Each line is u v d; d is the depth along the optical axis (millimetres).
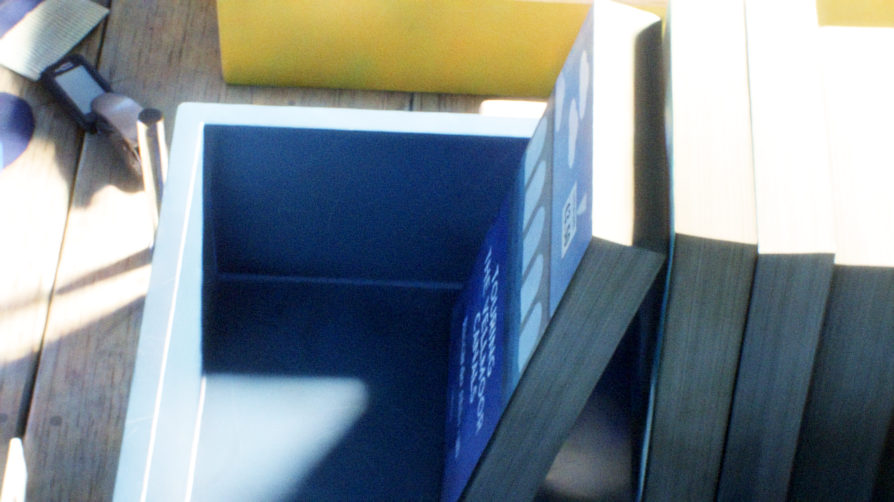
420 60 1177
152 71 1202
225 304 1090
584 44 933
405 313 1088
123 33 1220
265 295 1094
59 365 1079
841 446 938
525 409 930
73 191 1161
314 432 1043
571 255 877
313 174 1048
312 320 1085
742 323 867
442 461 1034
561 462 1035
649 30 931
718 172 856
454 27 1159
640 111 900
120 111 1146
